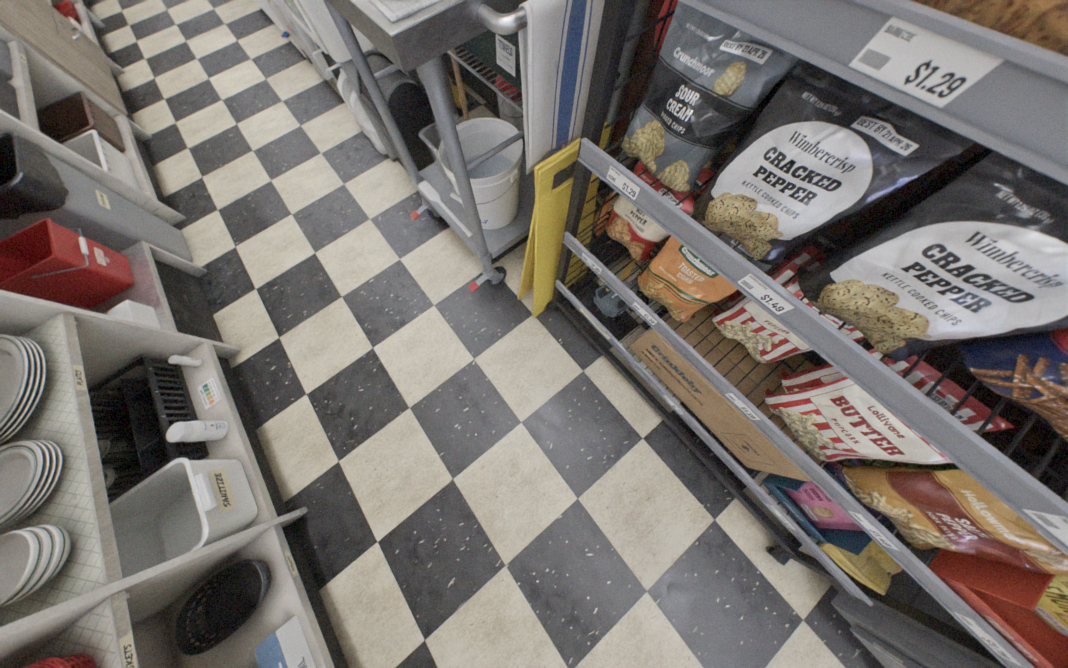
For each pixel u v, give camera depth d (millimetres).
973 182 213
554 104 490
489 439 932
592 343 966
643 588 776
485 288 1126
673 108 331
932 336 260
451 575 813
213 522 669
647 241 560
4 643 387
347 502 894
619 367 903
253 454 859
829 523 587
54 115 1335
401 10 331
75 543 508
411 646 765
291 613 703
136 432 815
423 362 1037
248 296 1183
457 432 946
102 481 558
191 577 671
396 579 818
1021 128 153
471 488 886
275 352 1088
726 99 297
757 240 334
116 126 1415
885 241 258
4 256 844
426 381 1012
